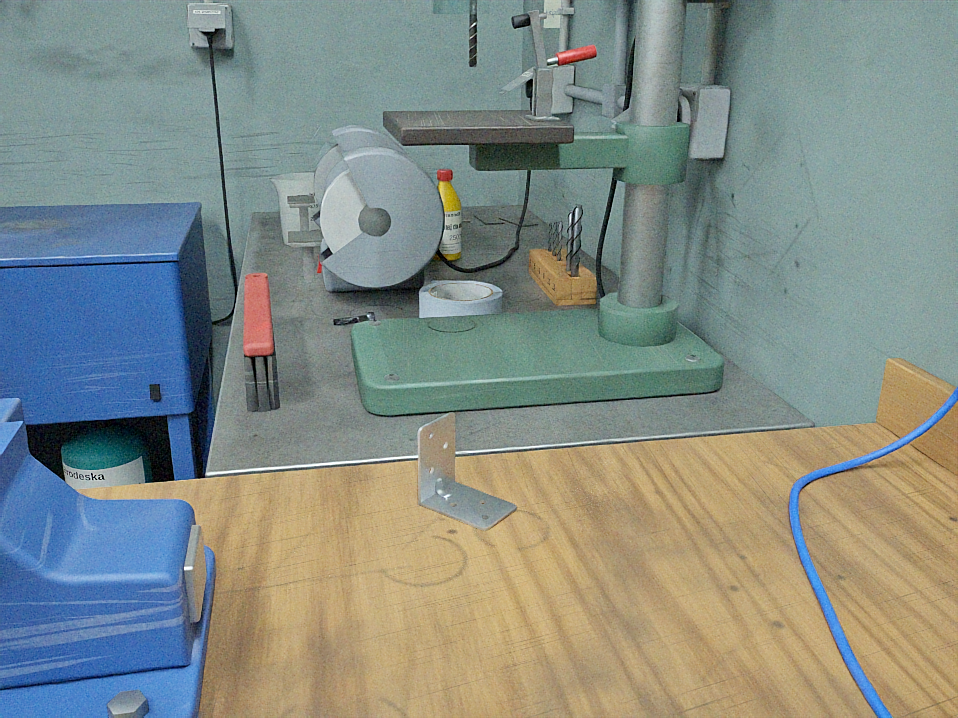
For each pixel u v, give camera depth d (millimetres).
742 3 996
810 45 872
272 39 1825
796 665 479
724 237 1069
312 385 976
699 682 466
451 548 583
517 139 852
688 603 530
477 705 448
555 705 449
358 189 1188
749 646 494
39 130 1795
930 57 712
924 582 553
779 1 922
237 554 573
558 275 1272
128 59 1784
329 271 1206
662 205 971
